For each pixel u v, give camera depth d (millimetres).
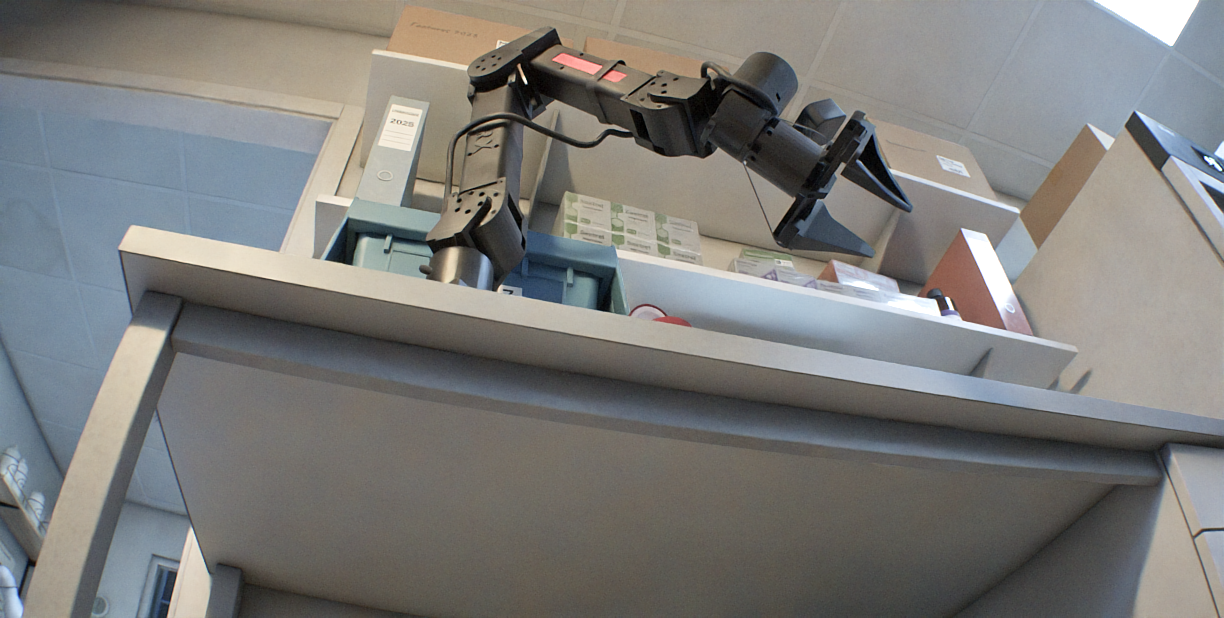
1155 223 1489
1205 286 1319
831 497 872
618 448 788
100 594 3638
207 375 705
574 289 875
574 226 1456
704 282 1417
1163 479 828
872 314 1483
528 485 836
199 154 2423
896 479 852
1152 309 1470
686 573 998
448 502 862
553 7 2129
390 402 733
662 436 701
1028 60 2213
